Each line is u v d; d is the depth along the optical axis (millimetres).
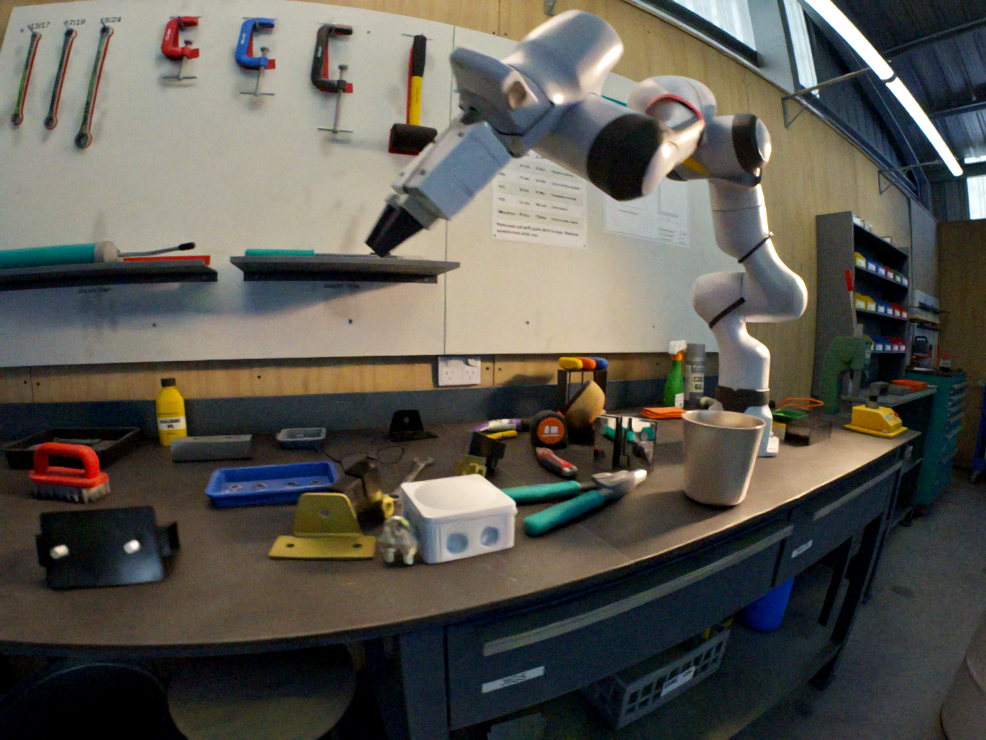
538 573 430
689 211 1362
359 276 974
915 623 1183
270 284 897
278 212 884
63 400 747
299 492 581
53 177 651
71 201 680
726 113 1464
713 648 978
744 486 565
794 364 1787
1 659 608
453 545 459
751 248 742
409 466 771
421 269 923
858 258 1657
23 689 482
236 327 877
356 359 1030
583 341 1237
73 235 694
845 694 964
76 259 633
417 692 415
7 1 516
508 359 1191
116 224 735
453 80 1000
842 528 817
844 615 1026
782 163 1641
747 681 957
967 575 1365
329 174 917
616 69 1235
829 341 1782
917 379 2065
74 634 238
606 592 494
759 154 594
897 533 1931
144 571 336
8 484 471
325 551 446
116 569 321
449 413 1122
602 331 1260
